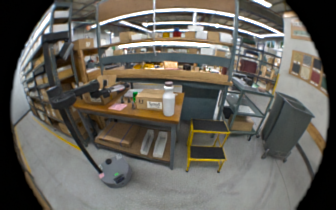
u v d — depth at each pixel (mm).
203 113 1605
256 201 692
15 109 1190
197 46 3407
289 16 799
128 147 1189
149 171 1125
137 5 836
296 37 914
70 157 1109
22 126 1308
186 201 836
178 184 998
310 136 833
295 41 1004
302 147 993
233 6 674
